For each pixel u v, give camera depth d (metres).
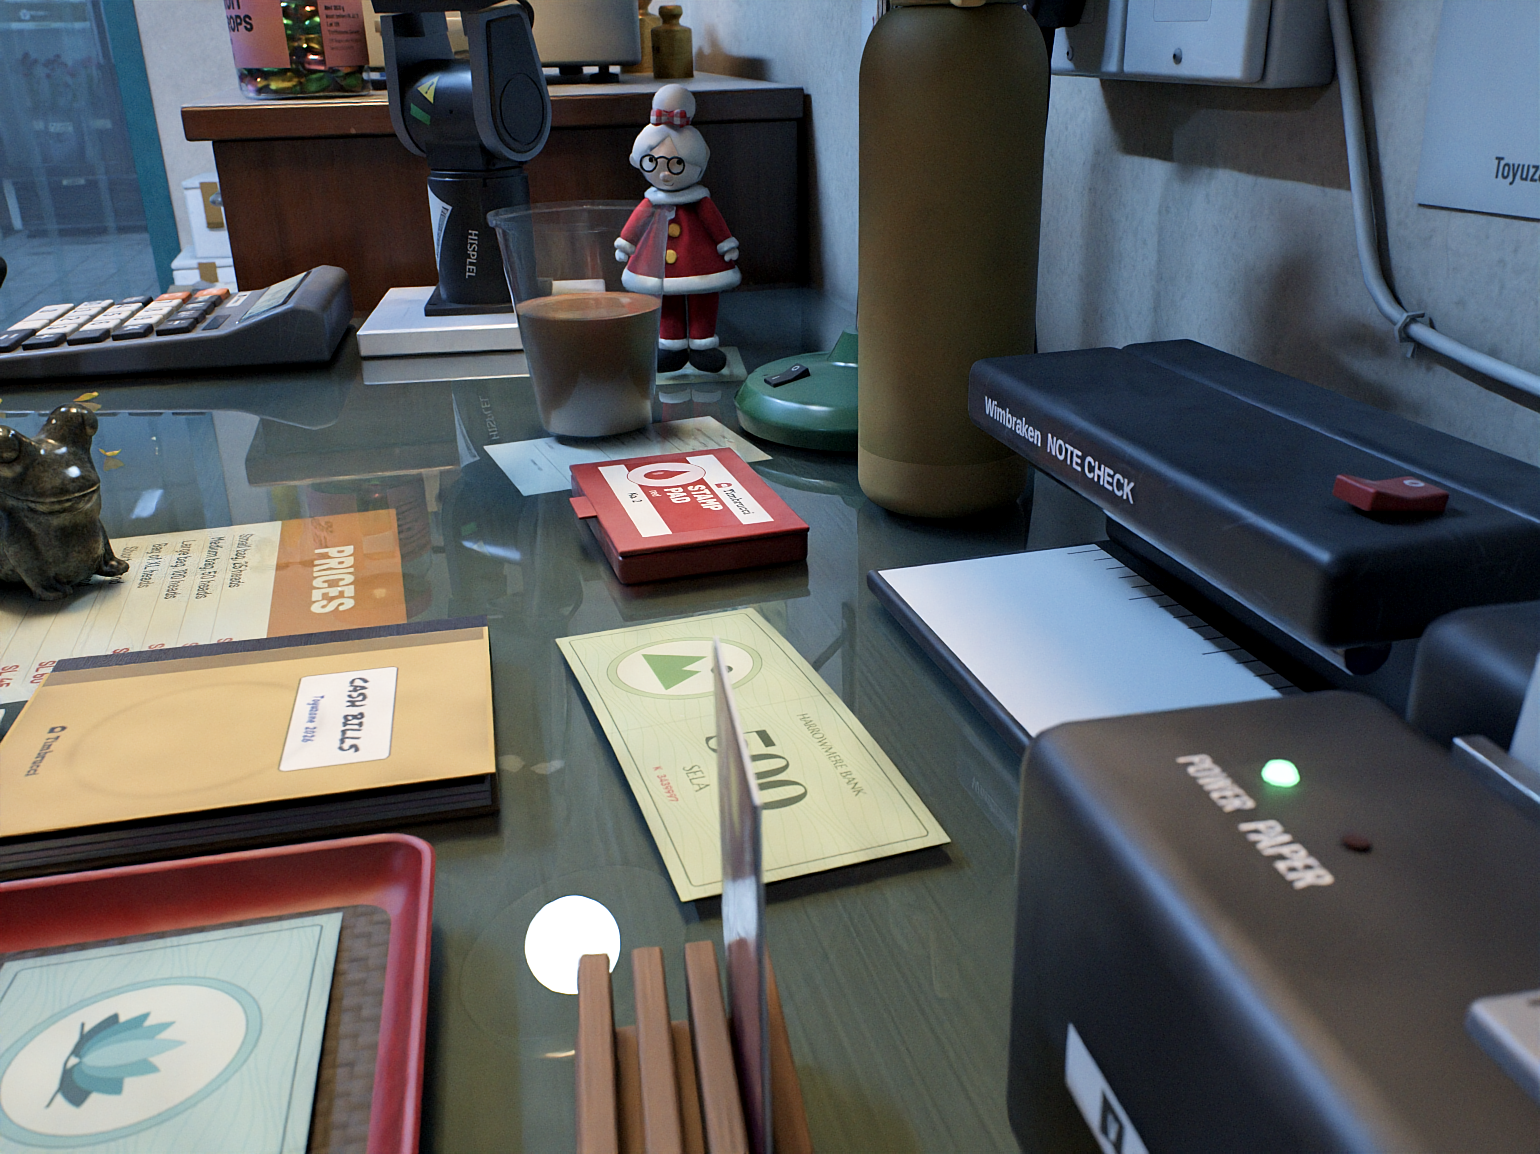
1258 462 0.340
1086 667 0.397
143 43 3.964
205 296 0.898
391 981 0.282
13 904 0.299
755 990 0.195
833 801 0.346
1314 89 0.471
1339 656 0.310
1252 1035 0.150
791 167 1.080
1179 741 0.203
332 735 0.366
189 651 0.421
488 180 0.858
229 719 0.376
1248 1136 0.150
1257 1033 0.149
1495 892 0.167
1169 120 0.562
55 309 0.895
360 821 0.346
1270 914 0.164
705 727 0.380
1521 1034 0.139
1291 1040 0.146
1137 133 0.588
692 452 0.594
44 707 0.386
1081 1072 0.196
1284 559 0.297
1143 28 0.510
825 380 0.655
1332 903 0.166
